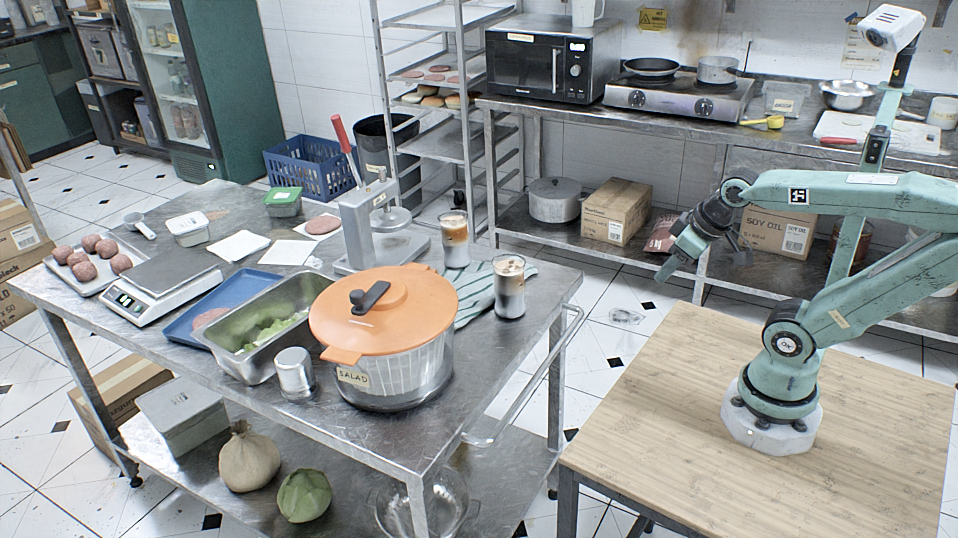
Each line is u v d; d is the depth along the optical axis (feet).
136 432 6.920
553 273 5.417
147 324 5.055
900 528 3.243
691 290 10.075
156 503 7.056
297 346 4.564
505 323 4.860
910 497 3.397
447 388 4.283
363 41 12.424
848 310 3.151
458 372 4.414
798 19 8.545
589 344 9.071
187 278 5.245
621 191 10.078
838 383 4.162
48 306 5.444
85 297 5.430
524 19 9.417
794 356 3.436
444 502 5.929
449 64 10.697
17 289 5.649
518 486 6.107
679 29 9.386
